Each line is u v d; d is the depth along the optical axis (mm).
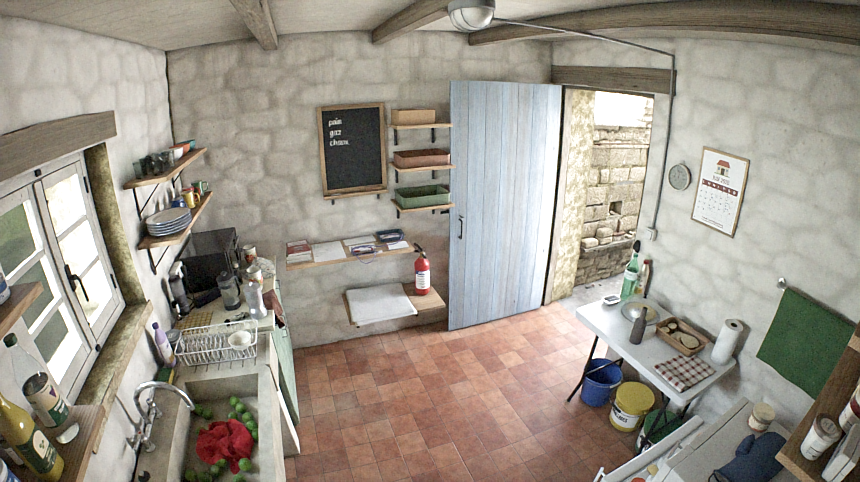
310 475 1833
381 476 1866
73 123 870
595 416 2209
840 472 309
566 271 3473
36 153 669
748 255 1493
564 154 2945
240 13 983
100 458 733
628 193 3601
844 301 972
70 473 422
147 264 1507
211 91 2043
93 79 996
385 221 2805
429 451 2041
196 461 1129
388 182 2692
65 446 474
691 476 701
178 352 1521
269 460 1070
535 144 2788
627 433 2034
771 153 1294
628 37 1977
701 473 700
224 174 2266
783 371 1198
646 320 1936
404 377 2654
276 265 2618
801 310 1128
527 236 3077
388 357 2861
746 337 1516
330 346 2968
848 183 923
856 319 905
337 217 2654
